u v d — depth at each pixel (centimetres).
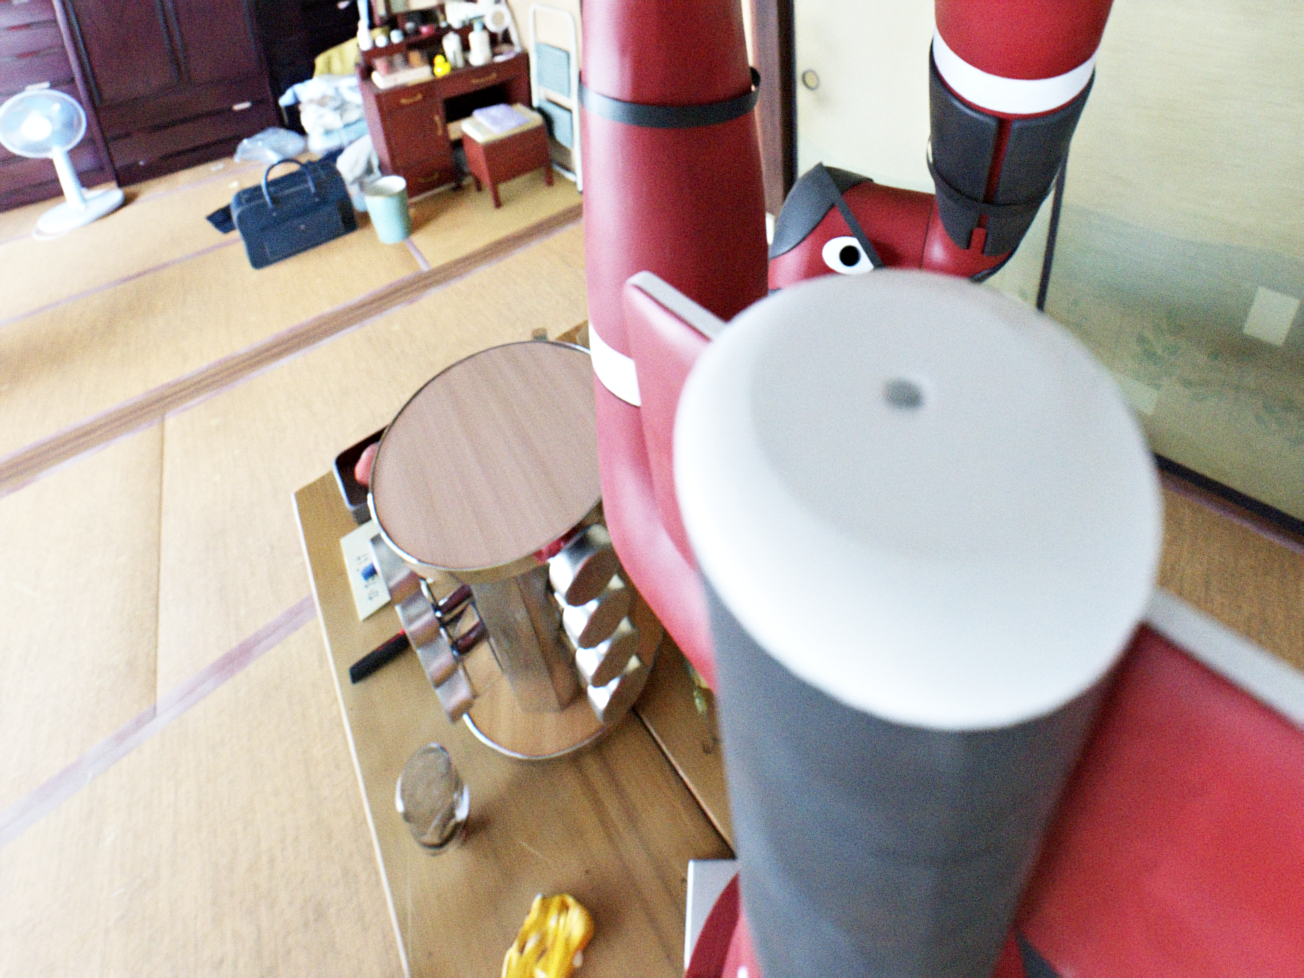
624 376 27.7
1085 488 7.0
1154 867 8.2
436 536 32.3
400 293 191.4
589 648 33.9
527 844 32.3
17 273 191.2
